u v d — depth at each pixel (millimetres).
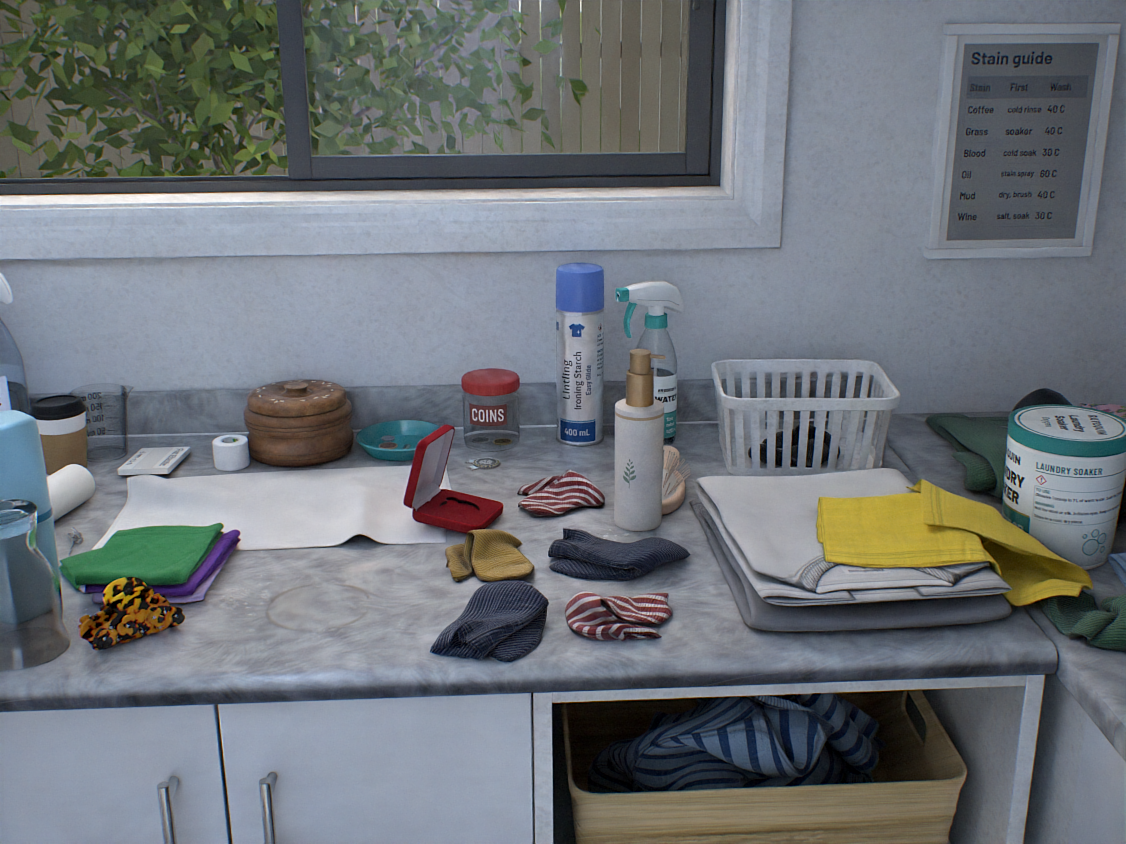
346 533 1534
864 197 1842
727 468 1732
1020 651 1296
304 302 1840
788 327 1898
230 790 1308
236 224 1784
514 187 1881
